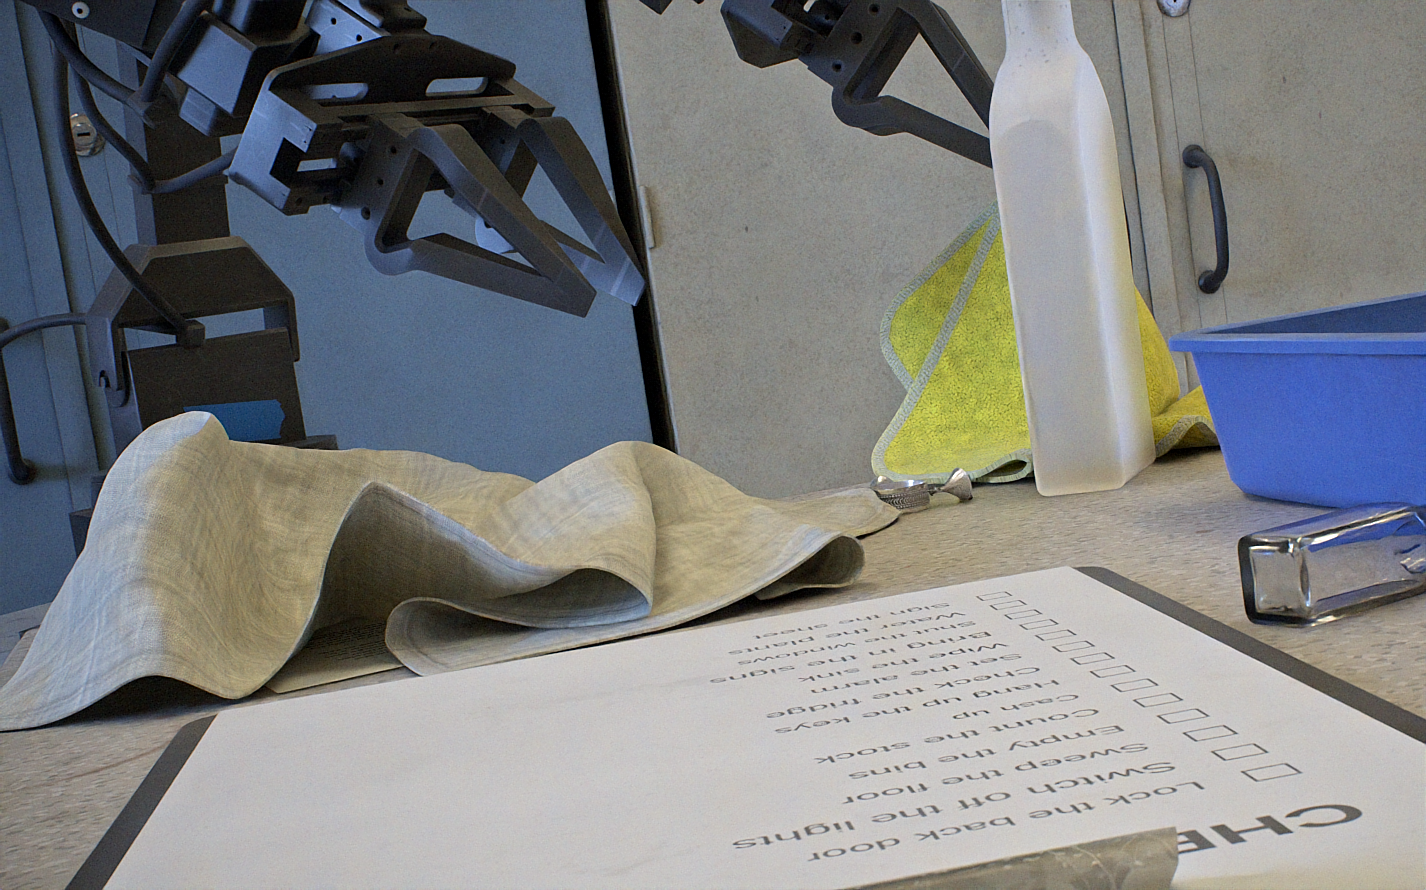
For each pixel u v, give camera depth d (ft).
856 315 6.420
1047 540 2.168
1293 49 6.705
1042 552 2.098
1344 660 1.461
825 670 1.603
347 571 2.176
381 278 6.074
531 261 2.578
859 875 1.082
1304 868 0.992
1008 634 1.637
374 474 2.499
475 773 1.434
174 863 1.312
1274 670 1.392
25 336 5.853
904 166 6.425
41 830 1.528
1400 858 0.986
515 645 1.973
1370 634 1.528
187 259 3.760
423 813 1.345
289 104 2.483
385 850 1.268
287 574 2.356
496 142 2.769
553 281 2.585
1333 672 1.431
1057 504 2.414
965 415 2.814
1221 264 6.558
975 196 6.485
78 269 5.874
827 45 2.737
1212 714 1.301
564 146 2.747
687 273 6.287
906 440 2.815
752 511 2.215
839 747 1.357
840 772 1.294
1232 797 1.122
